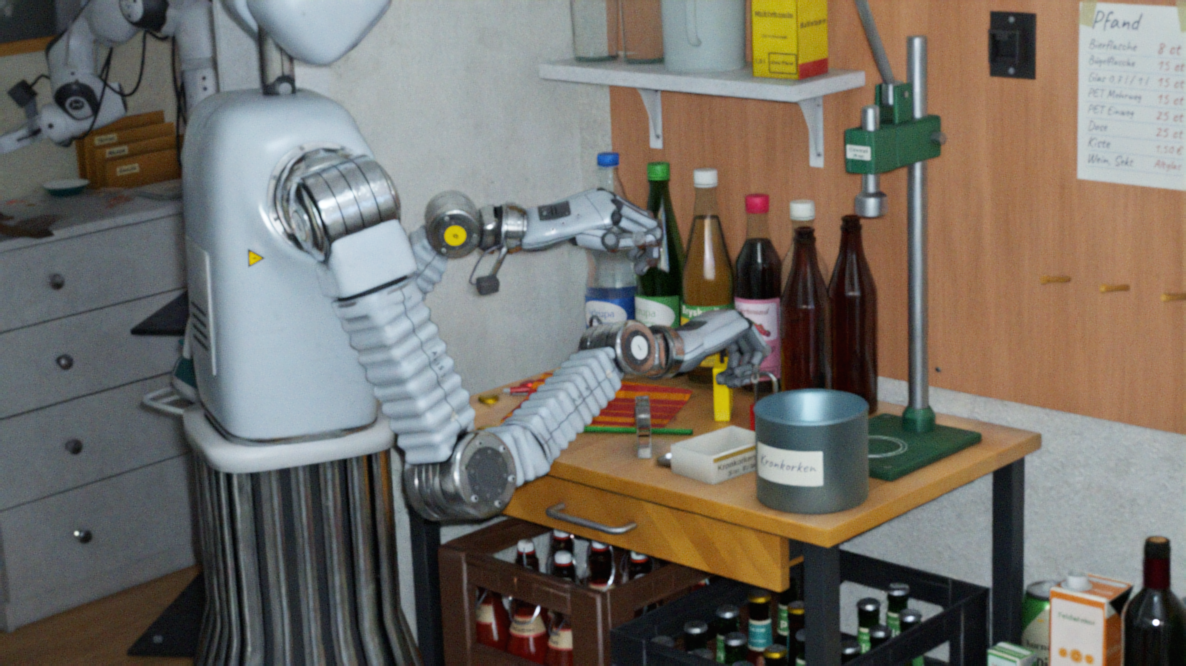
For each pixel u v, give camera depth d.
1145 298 2.595
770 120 2.929
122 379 4.793
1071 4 2.578
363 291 2.257
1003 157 2.689
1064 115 2.617
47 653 4.578
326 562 2.459
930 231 2.788
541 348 3.201
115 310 4.753
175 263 4.852
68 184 5.022
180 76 4.421
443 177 3.008
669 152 3.066
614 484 2.659
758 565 2.532
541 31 3.106
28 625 4.734
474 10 3.005
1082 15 2.570
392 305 2.261
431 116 2.976
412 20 2.925
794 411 2.591
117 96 4.725
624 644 2.722
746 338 2.678
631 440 2.790
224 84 2.862
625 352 2.505
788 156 2.921
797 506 2.493
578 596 2.764
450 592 2.940
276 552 2.433
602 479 2.671
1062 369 2.697
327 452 2.421
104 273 4.718
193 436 2.475
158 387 4.867
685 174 3.054
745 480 2.618
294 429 2.397
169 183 4.980
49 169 5.051
